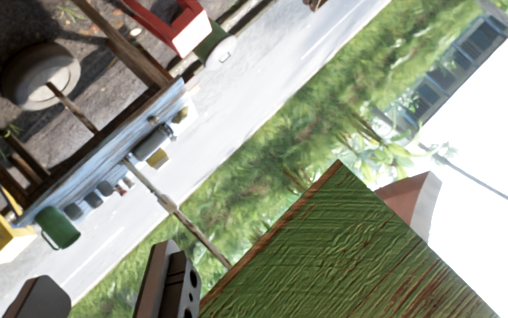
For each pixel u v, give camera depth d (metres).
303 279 0.290
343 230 0.298
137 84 2.960
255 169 11.224
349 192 0.302
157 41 2.748
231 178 10.749
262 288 0.288
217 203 10.811
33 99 2.016
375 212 0.301
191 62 3.465
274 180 11.748
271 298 0.287
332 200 0.301
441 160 13.403
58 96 1.991
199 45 2.638
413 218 1.361
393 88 13.634
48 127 2.528
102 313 10.404
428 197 1.556
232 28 3.595
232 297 0.285
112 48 2.296
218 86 4.356
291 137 11.591
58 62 1.931
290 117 10.145
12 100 1.908
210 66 2.731
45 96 2.075
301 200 0.299
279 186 12.131
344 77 11.114
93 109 2.789
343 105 11.951
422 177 1.857
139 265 9.649
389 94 13.022
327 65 9.973
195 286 0.134
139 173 1.958
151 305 0.115
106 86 2.689
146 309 0.114
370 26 10.175
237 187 10.884
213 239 11.435
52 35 1.924
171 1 2.502
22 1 1.636
